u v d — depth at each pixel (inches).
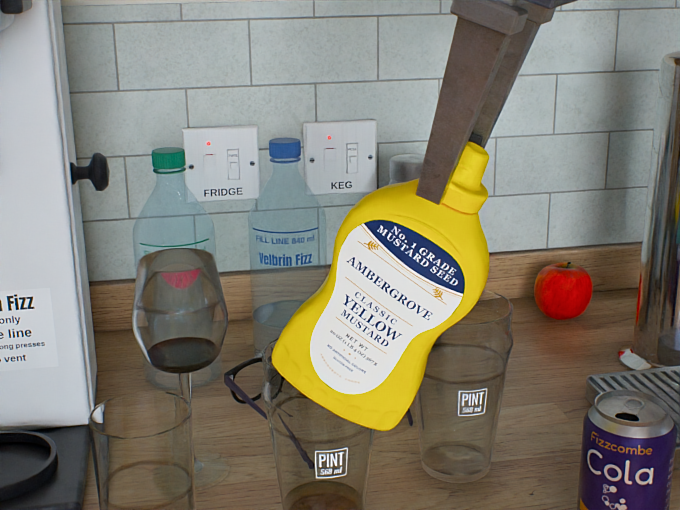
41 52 29.97
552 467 32.45
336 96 43.63
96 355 41.94
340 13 42.52
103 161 32.40
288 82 43.02
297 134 43.82
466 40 19.39
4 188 31.02
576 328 44.17
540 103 45.59
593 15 44.76
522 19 18.96
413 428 35.21
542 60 44.96
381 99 44.07
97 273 44.04
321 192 43.86
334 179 43.79
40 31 29.77
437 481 31.70
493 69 19.47
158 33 41.32
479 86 19.64
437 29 43.57
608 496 26.79
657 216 37.80
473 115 19.94
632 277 48.90
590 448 26.98
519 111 45.51
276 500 30.74
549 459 32.96
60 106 31.16
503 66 21.60
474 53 19.42
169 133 42.71
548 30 44.57
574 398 37.36
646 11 45.19
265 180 44.20
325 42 42.79
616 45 45.42
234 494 31.11
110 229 43.53
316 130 42.93
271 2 41.82
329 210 45.23
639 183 47.87
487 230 47.09
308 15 42.29
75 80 41.26
